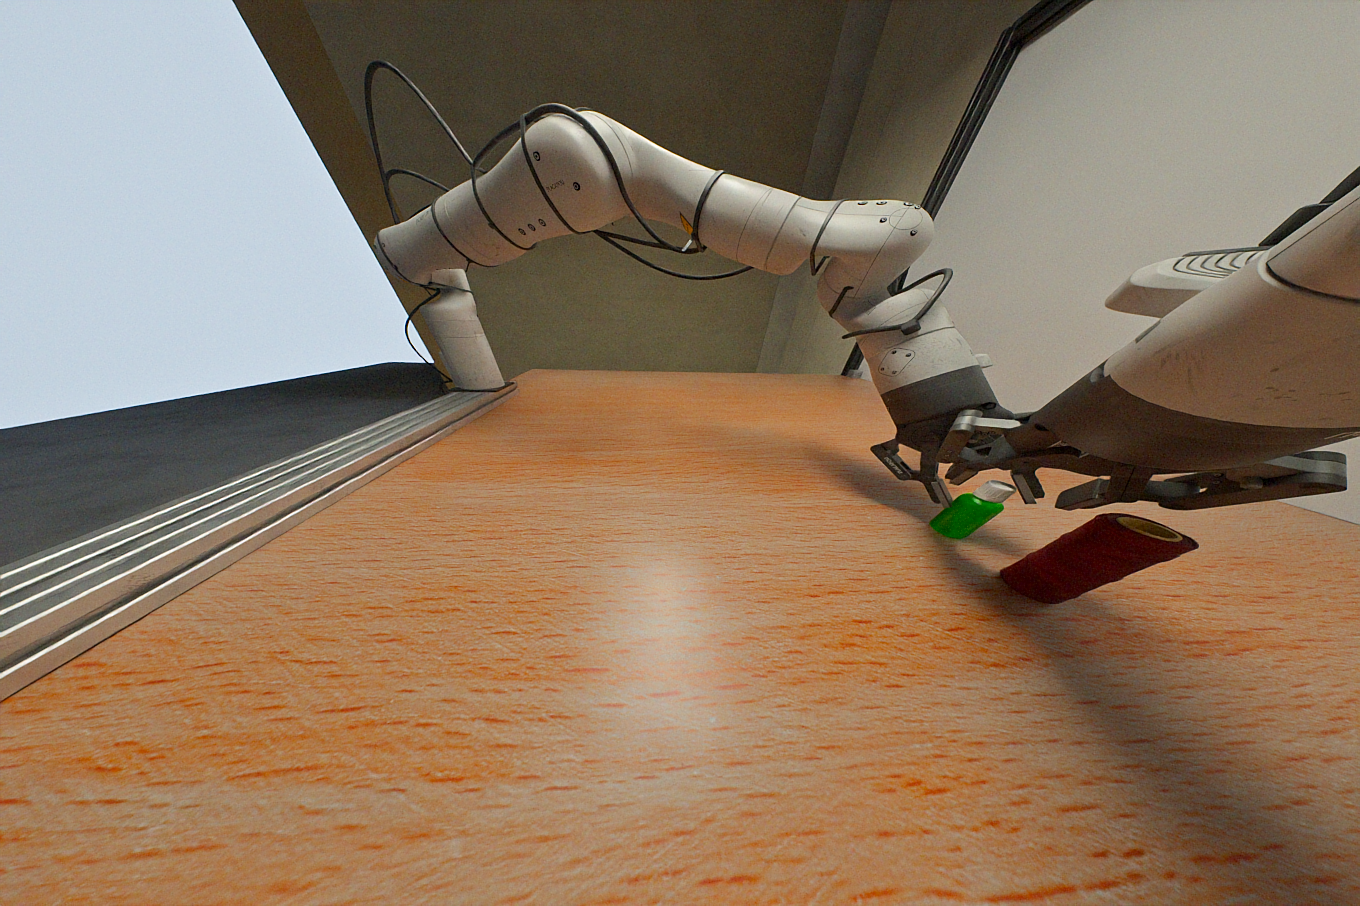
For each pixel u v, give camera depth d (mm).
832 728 154
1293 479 132
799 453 473
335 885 107
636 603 217
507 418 581
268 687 162
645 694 165
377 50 1360
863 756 144
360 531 276
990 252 701
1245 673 186
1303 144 365
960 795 133
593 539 277
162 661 172
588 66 1430
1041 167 608
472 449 447
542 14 1324
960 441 203
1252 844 123
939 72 935
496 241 362
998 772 141
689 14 1348
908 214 229
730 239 280
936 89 945
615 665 178
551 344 2344
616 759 140
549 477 378
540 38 1366
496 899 106
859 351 1101
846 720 157
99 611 183
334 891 106
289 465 320
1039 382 618
